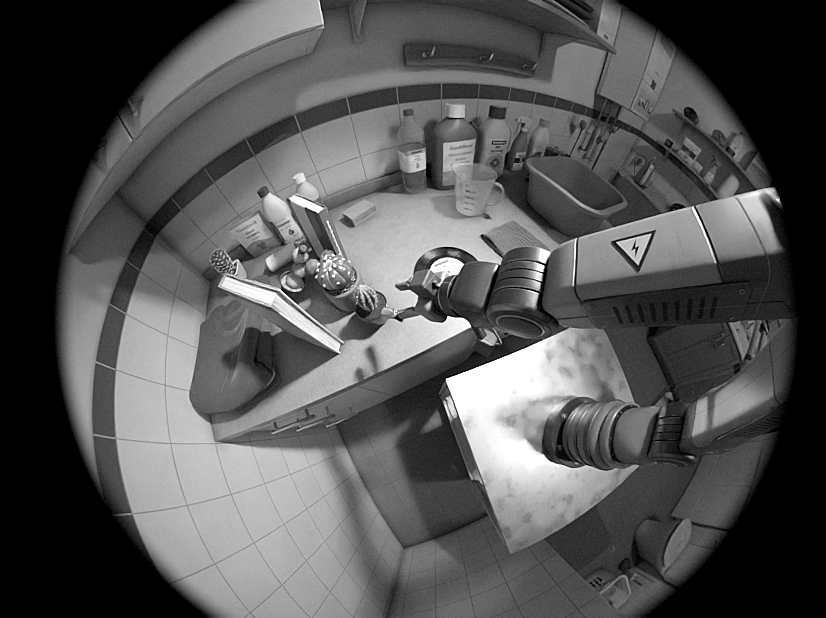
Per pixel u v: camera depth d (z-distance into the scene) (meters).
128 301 0.177
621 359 1.251
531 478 0.422
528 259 0.141
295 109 0.316
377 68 0.304
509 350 1.337
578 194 0.639
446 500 0.966
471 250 0.543
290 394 0.400
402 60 0.300
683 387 0.250
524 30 0.214
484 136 0.533
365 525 0.719
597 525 0.729
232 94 0.177
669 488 0.677
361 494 0.906
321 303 0.491
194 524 0.121
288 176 0.473
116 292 0.137
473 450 0.468
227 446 0.368
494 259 0.530
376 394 0.826
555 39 0.208
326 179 0.554
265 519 0.316
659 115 0.455
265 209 0.446
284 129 0.345
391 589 0.436
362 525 0.700
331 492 0.697
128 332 0.168
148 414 0.167
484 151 0.589
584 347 0.563
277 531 0.318
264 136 0.328
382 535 0.763
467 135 0.487
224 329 0.448
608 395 0.493
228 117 0.221
